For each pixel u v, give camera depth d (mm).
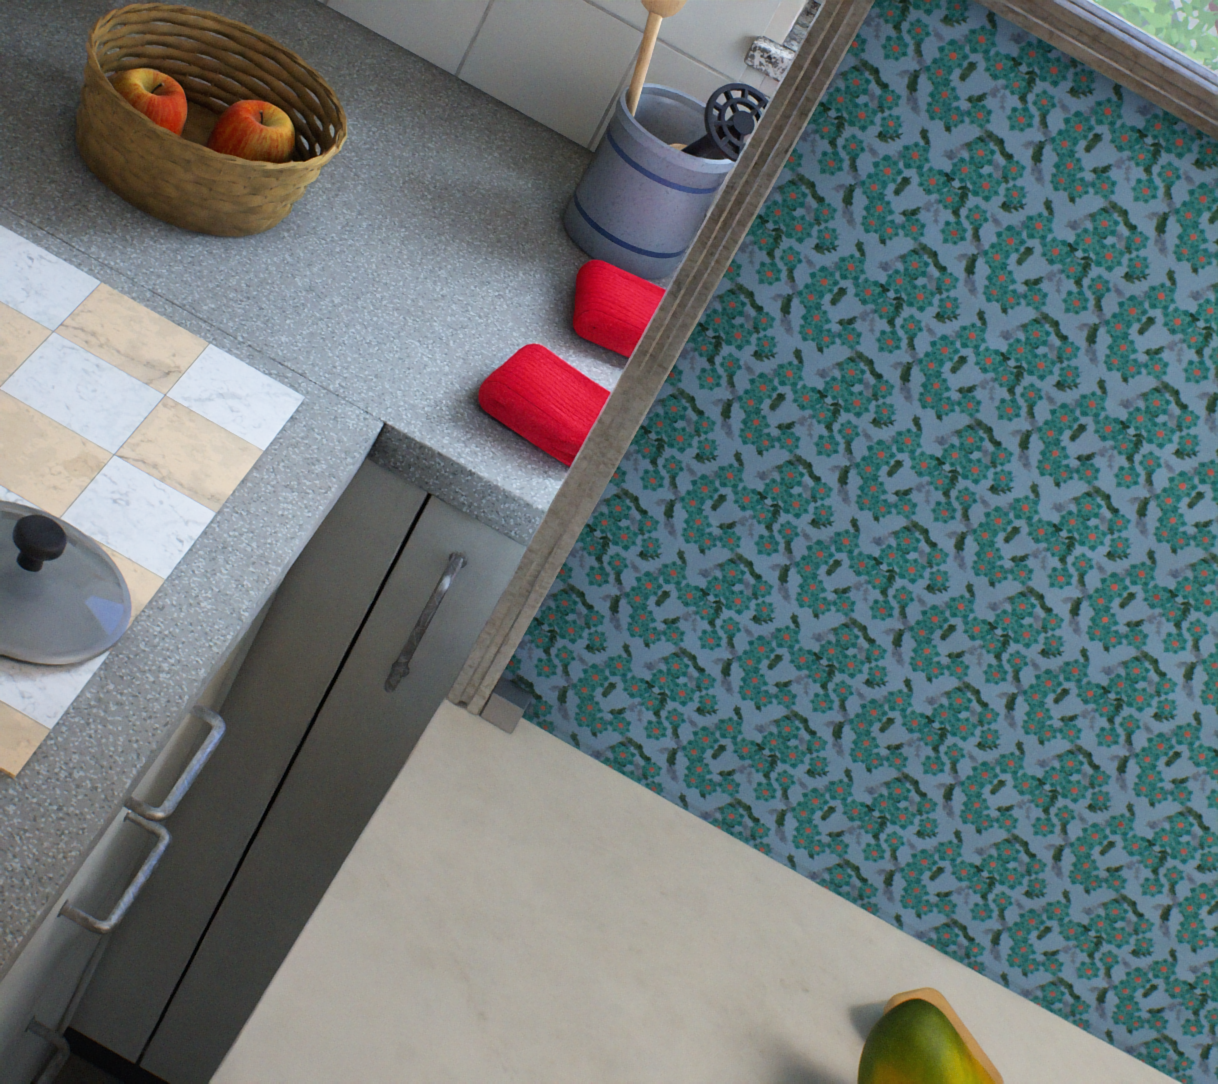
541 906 2140
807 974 2204
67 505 2092
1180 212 1986
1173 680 2136
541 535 2200
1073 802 2204
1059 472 2092
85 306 2301
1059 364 2058
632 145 2663
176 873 2649
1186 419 2048
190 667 2013
